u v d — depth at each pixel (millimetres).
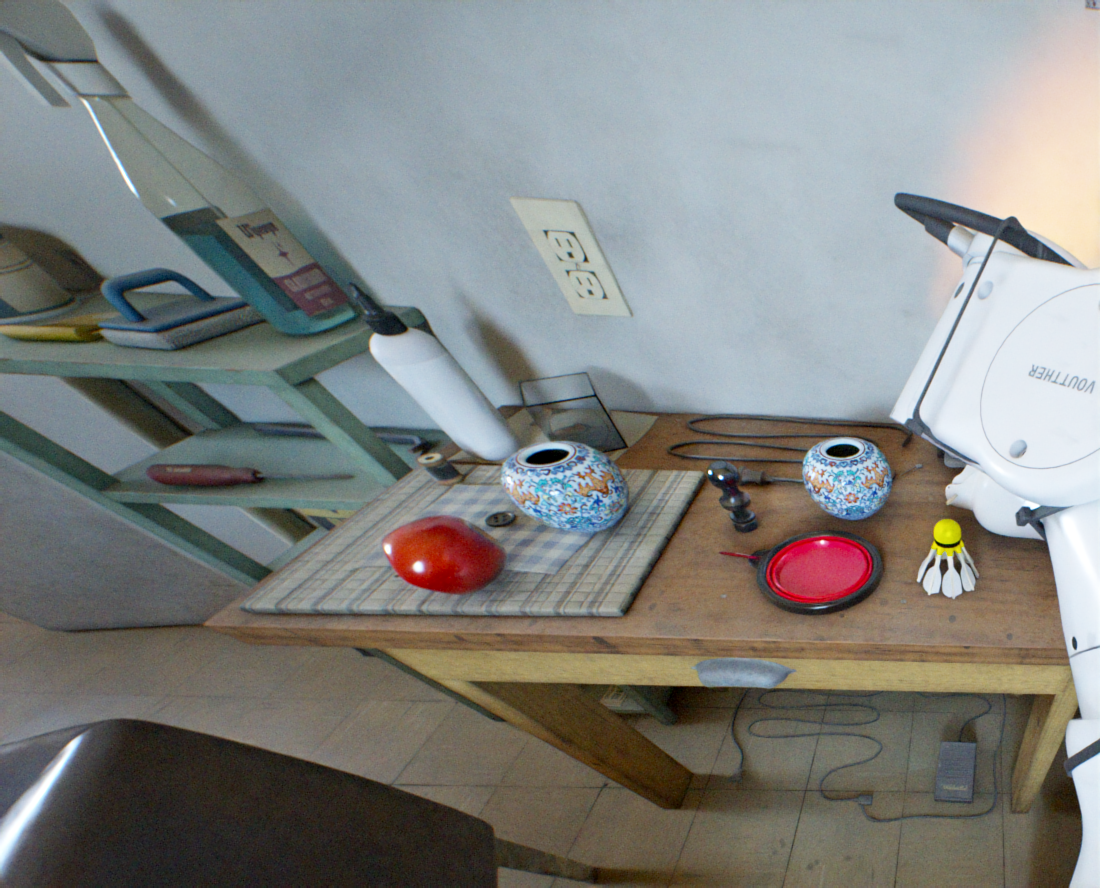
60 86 465
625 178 520
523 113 480
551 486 456
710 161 509
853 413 738
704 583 507
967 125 488
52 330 499
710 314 627
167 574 1176
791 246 568
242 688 1210
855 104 476
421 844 623
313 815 518
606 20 434
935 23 435
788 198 533
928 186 525
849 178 520
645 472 607
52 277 592
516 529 527
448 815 684
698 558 531
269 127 488
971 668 550
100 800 385
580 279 590
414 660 534
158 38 441
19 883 338
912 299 613
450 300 613
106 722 419
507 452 620
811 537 547
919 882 1008
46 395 713
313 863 497
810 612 482
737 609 487
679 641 466
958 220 188
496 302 615
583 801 1078
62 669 1218
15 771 392
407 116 482
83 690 1185
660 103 475
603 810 1068
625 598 475
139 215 544
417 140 496
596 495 481
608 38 442
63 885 348
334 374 689
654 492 582
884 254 575
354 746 1131
